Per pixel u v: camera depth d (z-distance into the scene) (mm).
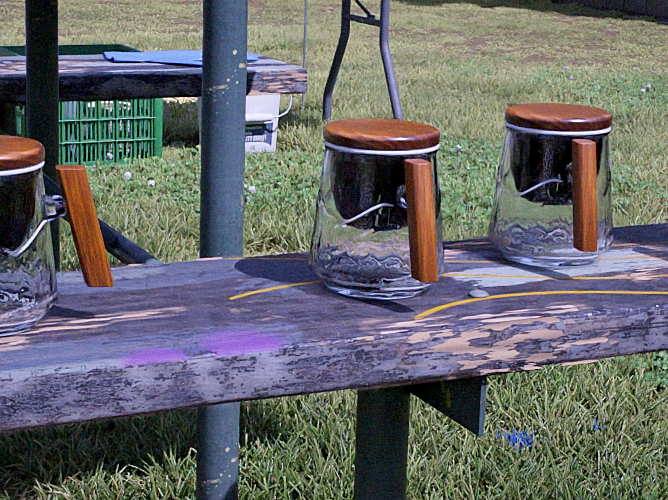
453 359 1112
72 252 2990
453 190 3602
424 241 1118
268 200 3501
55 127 2049
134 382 1011
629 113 4936
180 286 1185
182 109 4649
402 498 1242
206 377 1032
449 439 2069
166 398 1023
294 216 3224
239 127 1482
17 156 1022
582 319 1154
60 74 2295
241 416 2245
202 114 1485
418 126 1183
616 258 1318
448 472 1937
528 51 6757
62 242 3106
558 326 1145
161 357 1018
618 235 1401
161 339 1053
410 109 4799
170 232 3229
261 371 1048
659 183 3949
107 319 1094
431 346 1101
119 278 1201
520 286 1219
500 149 4175
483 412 1146
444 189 3628
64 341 1042
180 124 4388
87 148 3868
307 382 1065
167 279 1203
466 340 1113
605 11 8724
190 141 4343
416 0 9040
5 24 7204
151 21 7518
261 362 1047
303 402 2225
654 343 1187
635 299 1193
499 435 2094
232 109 1472
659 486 1942
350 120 1200
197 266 1245
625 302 1184
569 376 2412
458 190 3617
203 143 1488
